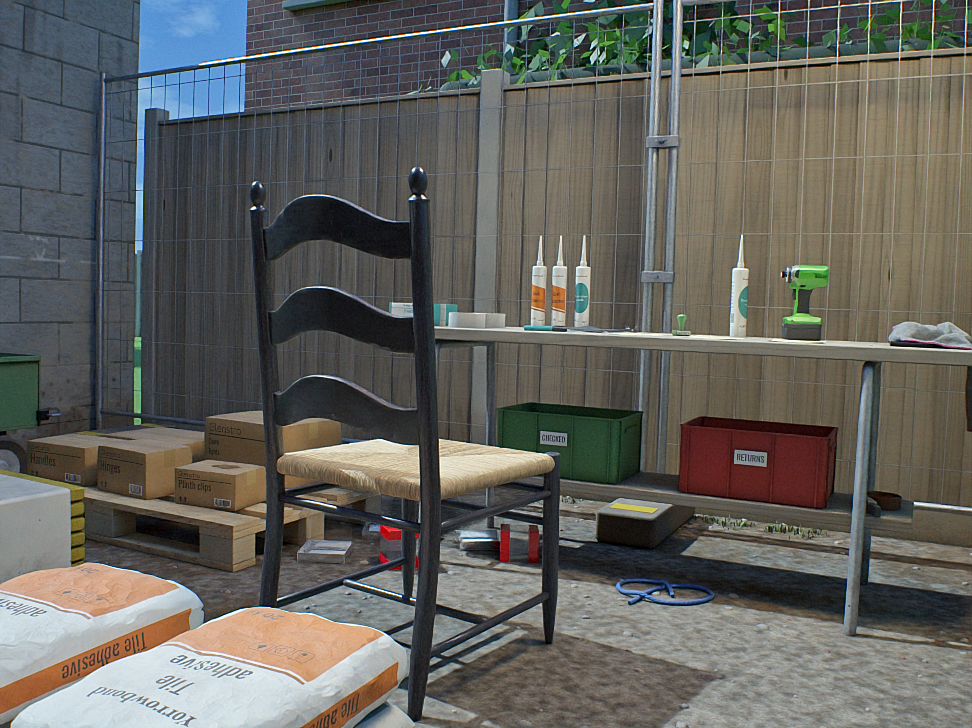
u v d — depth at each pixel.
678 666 2.028
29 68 4.278
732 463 2.492
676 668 2.016
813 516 2.377
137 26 4.855
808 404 3.373
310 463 1.924
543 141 3.826
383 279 4.223
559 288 2.984
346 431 4.359
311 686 1.261
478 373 3.986
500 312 3.947
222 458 3.215
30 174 4.325
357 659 1.357
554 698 1.843
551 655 2.076
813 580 2.715
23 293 4.331
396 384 4.213
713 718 1.765
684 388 3.585
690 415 3.581
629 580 2.647
